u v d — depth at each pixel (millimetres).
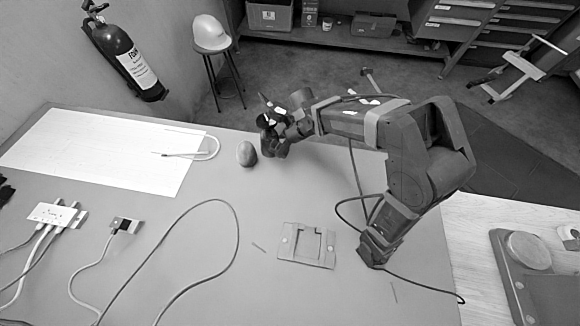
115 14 1031
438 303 489
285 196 617
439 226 578
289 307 482
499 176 1480
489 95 2045
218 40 1363
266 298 490
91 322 464
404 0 2191
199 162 671
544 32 1828
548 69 2205
